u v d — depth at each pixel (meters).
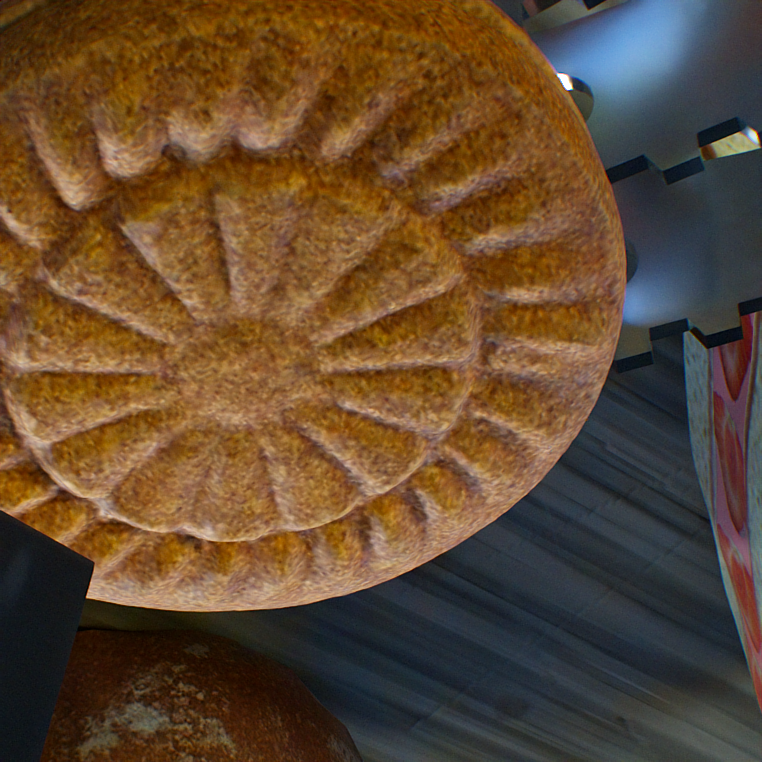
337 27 0.108
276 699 0.295
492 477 0.128
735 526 0.276
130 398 0.120
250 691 0.293
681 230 0.148
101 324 0.117
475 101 0.111
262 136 0.109
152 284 0.115
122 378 0.119
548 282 0.118
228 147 0.111
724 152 0.254
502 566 0.312
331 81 0.109
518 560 0.311
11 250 0.114
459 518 0.130
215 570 0.131
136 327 0.117
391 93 0.110
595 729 0.341
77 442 0.122
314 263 0.115
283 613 0.311
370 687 0.325
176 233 0.113
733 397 0.260
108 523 0.128
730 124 0.132
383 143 0.112
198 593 0.132
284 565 0.131
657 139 0.133
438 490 0.128
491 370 0.123
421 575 0.310
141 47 0.106
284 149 0.111
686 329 0.143
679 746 0.347
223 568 0.131
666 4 0.142
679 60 0.137
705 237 0.147
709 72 0.135
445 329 0.119
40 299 0.115
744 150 0.258
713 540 0.316
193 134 0.109
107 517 0.127
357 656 0.319
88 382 0.119
